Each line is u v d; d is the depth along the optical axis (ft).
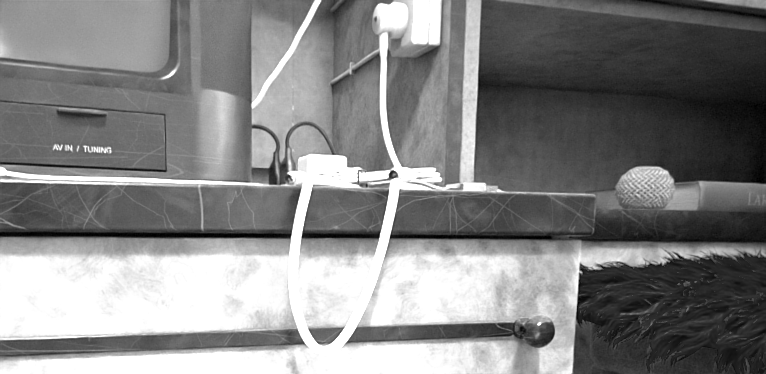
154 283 1.715
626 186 3.133
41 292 1.643
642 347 2.142
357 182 2.094
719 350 1.877
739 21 2.959
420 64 2.823
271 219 1.725
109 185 1.604
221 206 1.685
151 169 2.079
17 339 1.632
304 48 3.685
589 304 2.426
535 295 2.036
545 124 4.165
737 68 3.631
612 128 4.302
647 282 2.288
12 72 1.887
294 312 1.715
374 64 3.244
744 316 1.865
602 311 2.333
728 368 2.020
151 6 2.031
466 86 2.647
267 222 1.724
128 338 1.705
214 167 2.189
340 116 3.678
